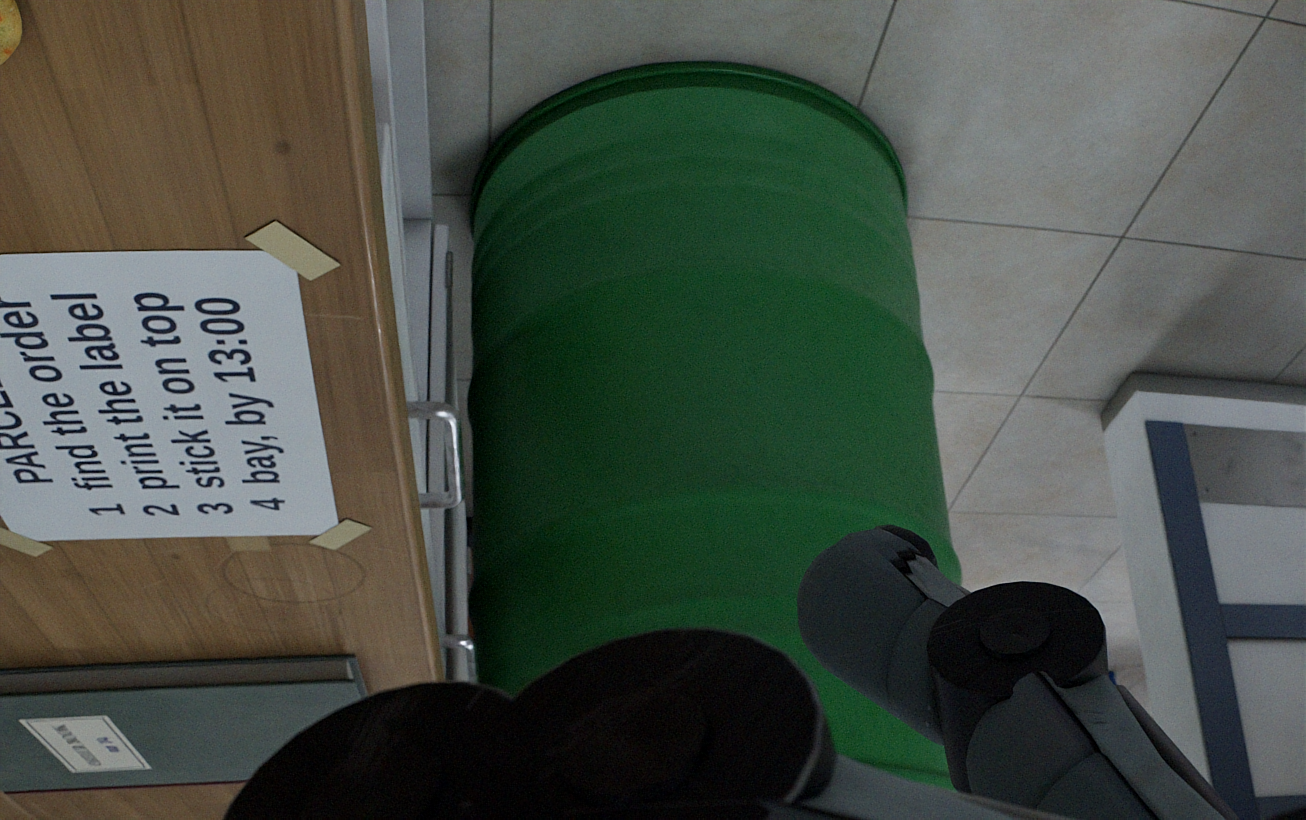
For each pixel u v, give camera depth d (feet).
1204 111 5.451
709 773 0.197
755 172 4.841
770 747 0.199
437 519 4.736
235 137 1.335
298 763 0.215
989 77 5.158
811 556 4.496
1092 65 5.133
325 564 2.367
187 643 2.607
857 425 4.757
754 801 0.192
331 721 0.221
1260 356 7.464
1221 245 6.409
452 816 0.200
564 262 4.778
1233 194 6.020
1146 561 7.494
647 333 4.608
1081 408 7.874
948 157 5.621
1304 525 7.546
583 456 4.560
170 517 2.111
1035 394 7.670
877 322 5.000
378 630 2.682
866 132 5.317
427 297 4.938
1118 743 0.371
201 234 1.477
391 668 2.886
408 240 4.980
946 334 6.978
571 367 4.659
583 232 4.772
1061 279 6.591
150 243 1.472
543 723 0.211
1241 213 6.167
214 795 3.593
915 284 5.494
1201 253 6.464
